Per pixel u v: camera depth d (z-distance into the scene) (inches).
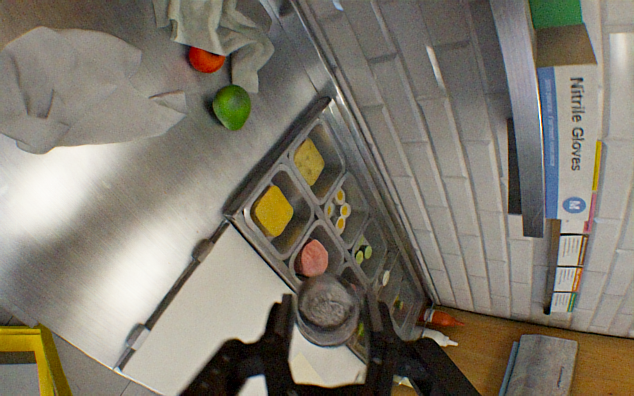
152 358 18.63
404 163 32.80
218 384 5.07
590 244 26.64
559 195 14.05
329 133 32.43
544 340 35.81
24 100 13.19
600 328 34.18
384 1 21.52
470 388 4.70
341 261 34.97
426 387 5.66
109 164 17.25
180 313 20.27
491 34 19.23
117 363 17.59
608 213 23.14
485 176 28.40
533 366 34.32
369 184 35.16
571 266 29.96
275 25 26.20
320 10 24.51
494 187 28.72
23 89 13.07
